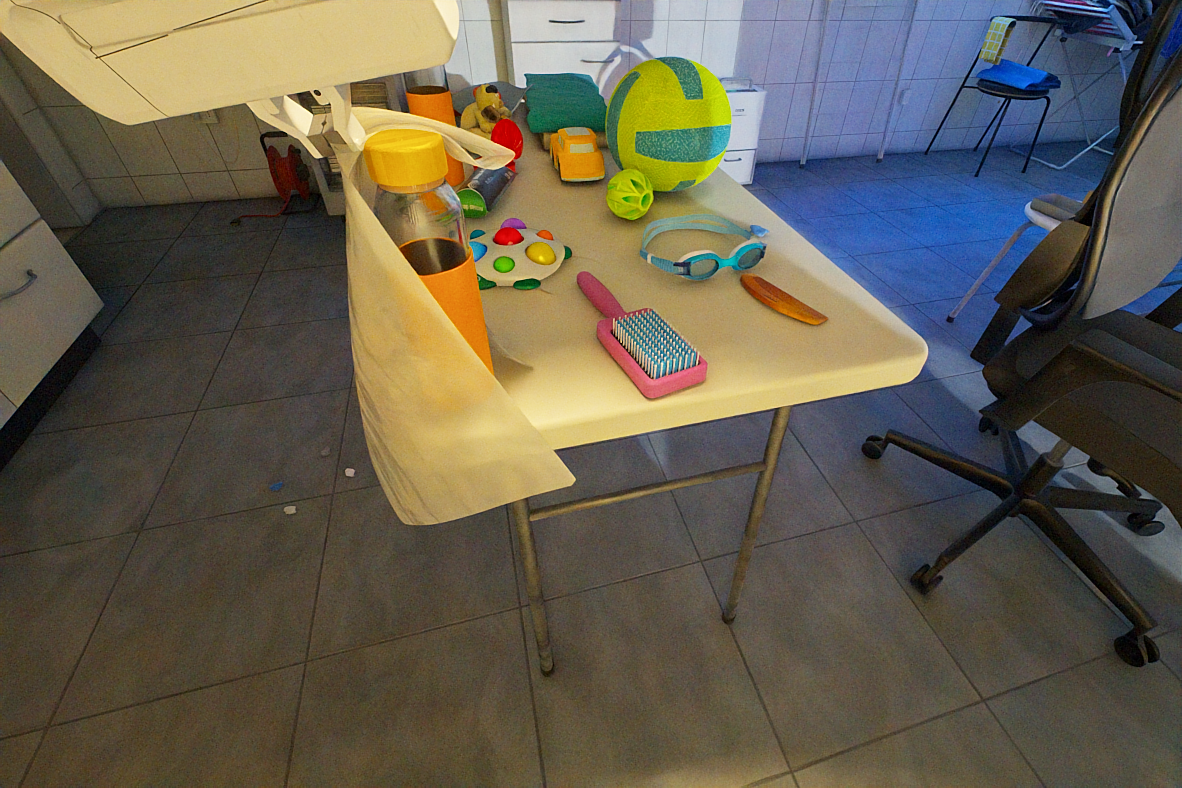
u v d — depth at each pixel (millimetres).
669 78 794
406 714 958
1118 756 943
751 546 934
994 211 2845
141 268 2119
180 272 2104
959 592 1171
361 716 954
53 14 238
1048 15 3194
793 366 570
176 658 1018
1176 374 767
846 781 902
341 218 2463
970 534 1153
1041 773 920
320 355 1734
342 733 933
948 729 967
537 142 1131
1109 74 3637
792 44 2930
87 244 2256
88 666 1002
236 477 1348
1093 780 914
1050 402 890
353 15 247
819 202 2866
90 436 1438
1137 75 853
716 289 688
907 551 1245
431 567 1178
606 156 1075
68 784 867
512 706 973
